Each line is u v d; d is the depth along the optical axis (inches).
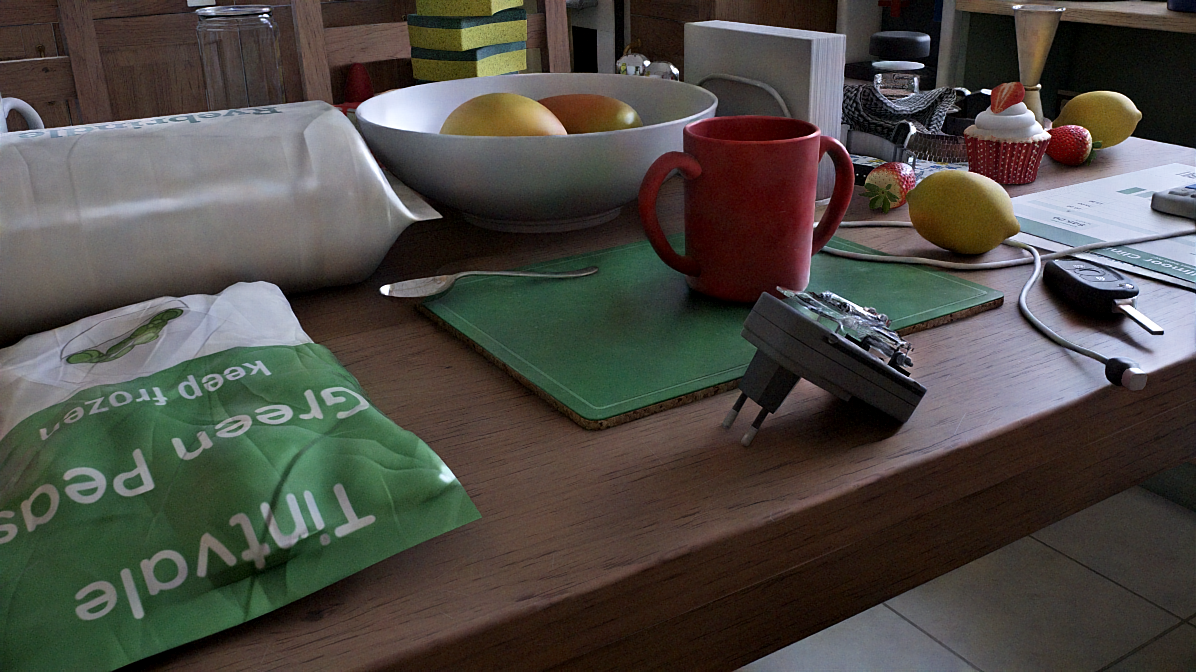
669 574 15.76
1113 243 28.27
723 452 18.52
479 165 27.56
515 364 21.62
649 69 38.07
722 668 19.53
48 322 22.97
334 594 14.92
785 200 23.53
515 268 27.24
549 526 16.45
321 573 14.65
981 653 58.40
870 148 37.43
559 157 27.31
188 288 23.98
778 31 32.59
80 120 52.05
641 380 20.76
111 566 14.25
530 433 19.33
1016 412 19.71
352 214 25.01
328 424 16.59
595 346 22.38
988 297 24.64
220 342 18.73
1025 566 65.86
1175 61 77.26
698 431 19.27
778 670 57.52
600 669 17.88
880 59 90.09
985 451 19.03
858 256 27.28
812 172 23.85
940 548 22.01
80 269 22.64
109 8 104.27
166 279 23.61
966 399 20.25
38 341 19.40
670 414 19.92
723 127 25.64
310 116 25.20
